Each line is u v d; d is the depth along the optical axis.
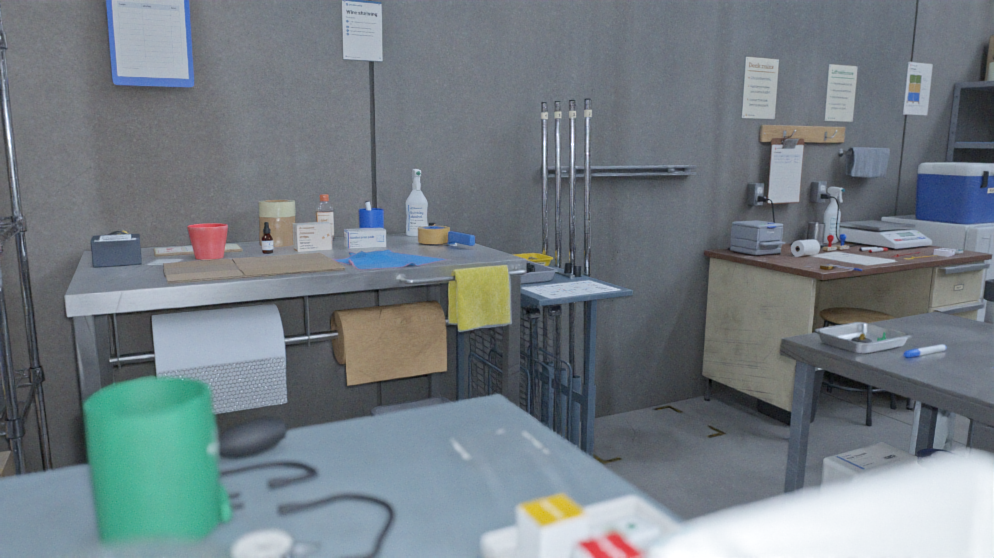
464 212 2.742
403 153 2.590
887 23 3.673
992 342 1.735
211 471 0.684
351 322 1.948
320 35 2.387
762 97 3.349
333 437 0.917
